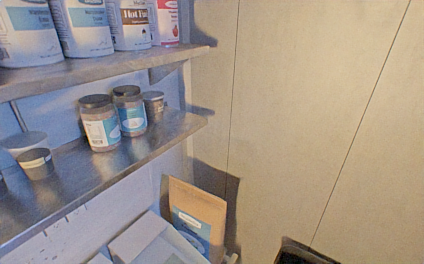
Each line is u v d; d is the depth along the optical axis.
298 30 0.857
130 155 0.863
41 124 0.791
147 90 1.153
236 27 0.990
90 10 0.643
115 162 0.823
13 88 0.461
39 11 0.554
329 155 0.990
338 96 0.872
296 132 1.034
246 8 0.932
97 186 0.712
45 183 0.720
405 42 0.701
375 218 0.990
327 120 0.933
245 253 1.664
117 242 1.194
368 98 0.819
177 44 0.975
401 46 0.710
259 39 0.955
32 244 0.892
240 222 1.545
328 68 0.852
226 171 1.413
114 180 0.762
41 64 0.586
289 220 1.282
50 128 0.820
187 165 1.622
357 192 0.988
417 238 0.924
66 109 0.847
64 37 0.661
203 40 1.114
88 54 0.686
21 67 0.567
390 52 0.731
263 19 0.912
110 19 0.768
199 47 0.933
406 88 0.746
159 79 1.111
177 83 1.332
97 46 0.691
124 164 0.813
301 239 1.290
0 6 0.501
